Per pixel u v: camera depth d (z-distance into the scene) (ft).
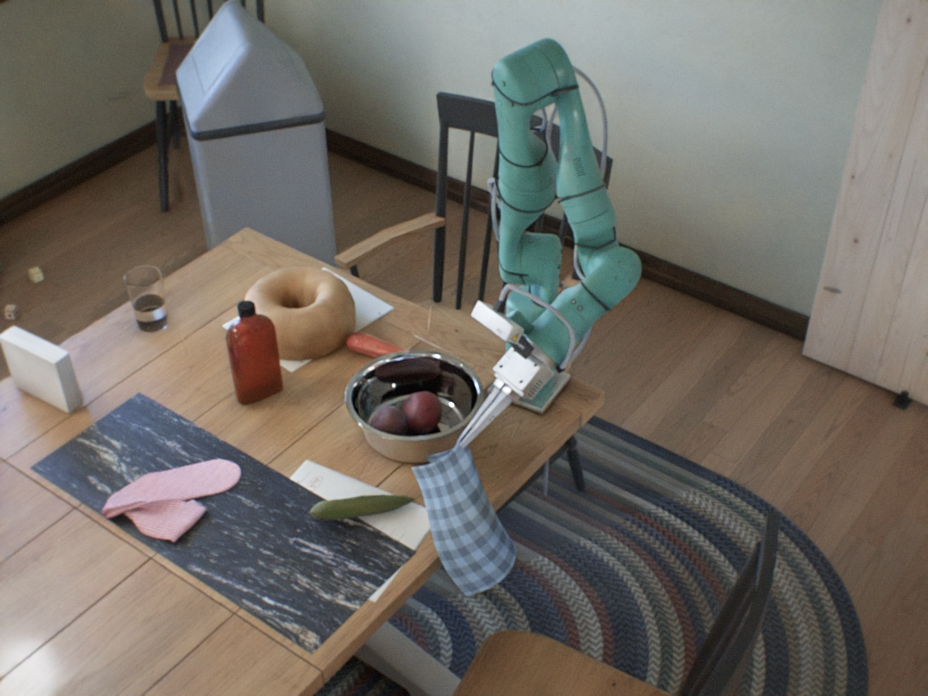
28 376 7.442
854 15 9.867
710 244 12.013
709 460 10.645
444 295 9.982
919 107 9.653
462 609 9.375
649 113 11.615
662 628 9.231
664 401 11.240
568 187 5.916
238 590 6.372
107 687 5.916
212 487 6.927
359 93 13.922
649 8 10.997
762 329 12.057
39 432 7.305
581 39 11.635
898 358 11.047
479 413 6.103
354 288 8.411
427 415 7.139
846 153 10.575
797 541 9.897
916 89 9.589
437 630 9.227
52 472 7.042
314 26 13.781
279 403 7.500
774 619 9.295
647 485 10.393
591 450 10.722
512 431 7.302
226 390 7.595
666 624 9.264
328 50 13.853
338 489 6.934
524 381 6.007
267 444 7.221
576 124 5.859
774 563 5.635
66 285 12.650
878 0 9.681
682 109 11.363
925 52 9.387
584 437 10.846
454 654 9.056
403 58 13.202
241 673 5.977
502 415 7.411
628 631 9.212
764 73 10.643
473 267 12.879
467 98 8.933
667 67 11.216
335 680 8.878
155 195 13.985
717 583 9.565
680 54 11.057
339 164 14.504
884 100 9.801
